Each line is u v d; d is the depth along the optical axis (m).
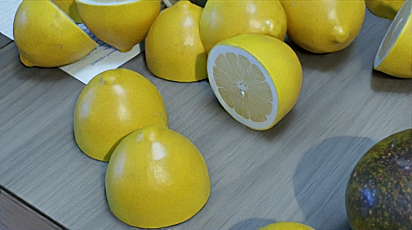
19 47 0.509
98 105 0.438
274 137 0.454
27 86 0.518
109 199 0.409
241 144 0.452
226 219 0.405
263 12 0.468
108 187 0.406
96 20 0.504
